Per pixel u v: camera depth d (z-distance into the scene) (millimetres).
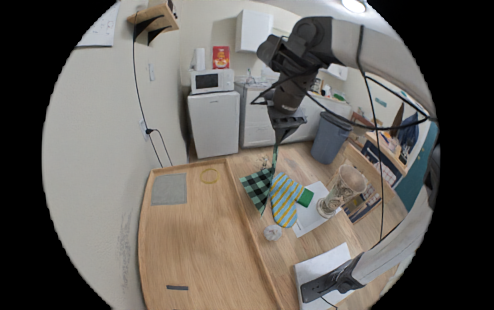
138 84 371
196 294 156
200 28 970
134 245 219
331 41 67
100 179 170
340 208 361
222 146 1592
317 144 1650
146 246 231
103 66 120
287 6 740
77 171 90
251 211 378
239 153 1793
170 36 639
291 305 129
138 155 406
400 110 736
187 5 610
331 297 104
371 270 51
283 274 215
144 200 336
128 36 159
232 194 417
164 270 191
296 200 401
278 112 228
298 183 469
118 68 197
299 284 172
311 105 1575
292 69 136
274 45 150
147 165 480
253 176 493
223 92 1251
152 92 545
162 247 245
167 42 615
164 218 320
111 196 202
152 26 239
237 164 545
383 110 1201
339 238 269
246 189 444
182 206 365
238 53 1378
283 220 343
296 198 405
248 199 413
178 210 351
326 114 1361
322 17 51
